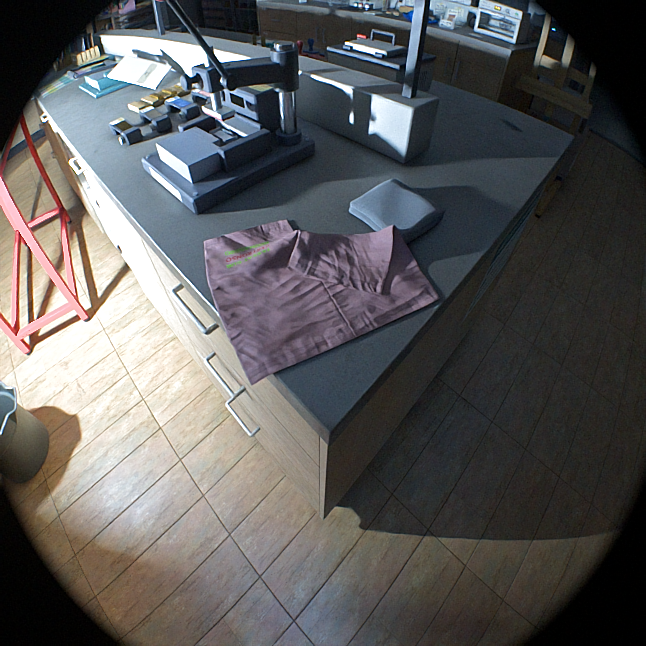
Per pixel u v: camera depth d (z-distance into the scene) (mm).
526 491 1119
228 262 510
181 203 615
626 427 1244
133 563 969
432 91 1046
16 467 1007
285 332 429
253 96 651
